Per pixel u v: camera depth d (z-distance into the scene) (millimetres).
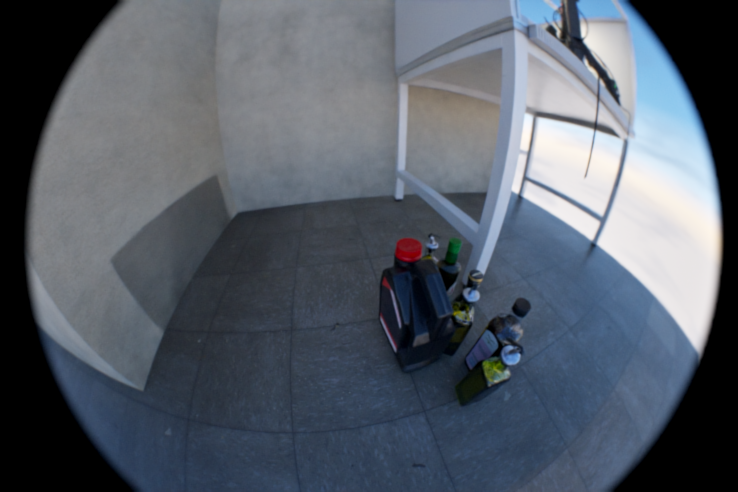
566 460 134
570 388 303
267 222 1148
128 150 308
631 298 481
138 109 300
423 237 1007
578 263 779
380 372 453
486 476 188
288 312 609
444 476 213
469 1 291
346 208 1302
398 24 762
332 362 474
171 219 587
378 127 1229
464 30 378
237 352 459
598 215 860
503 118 401
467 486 179
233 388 364
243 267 788
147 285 413
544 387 338
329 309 630
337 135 1203
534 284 689
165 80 384
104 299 212
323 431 314
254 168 1175
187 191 703
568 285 656
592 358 348
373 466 248
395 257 440
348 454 271
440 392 395
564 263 790
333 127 1169
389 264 829
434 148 1382
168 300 512
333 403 377
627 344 313
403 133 1162
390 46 936
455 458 246
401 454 271
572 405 257
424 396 391
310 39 820
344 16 767
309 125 1127
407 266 418
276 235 1019
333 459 258
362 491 195
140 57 194
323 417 344
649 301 407
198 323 514
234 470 179
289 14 680
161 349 383
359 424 335
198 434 221
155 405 223
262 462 220
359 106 1130
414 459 258
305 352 493
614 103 319
